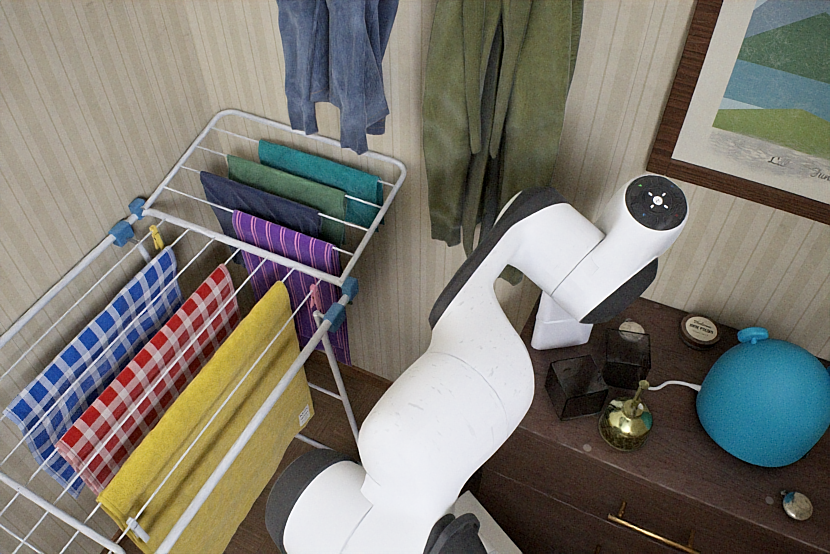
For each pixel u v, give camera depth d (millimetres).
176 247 1663
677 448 1162
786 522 1068
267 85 1462
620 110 1120
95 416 1124
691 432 1181
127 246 1505
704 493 1107
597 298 735
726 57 966
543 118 1003
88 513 1696
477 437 562
